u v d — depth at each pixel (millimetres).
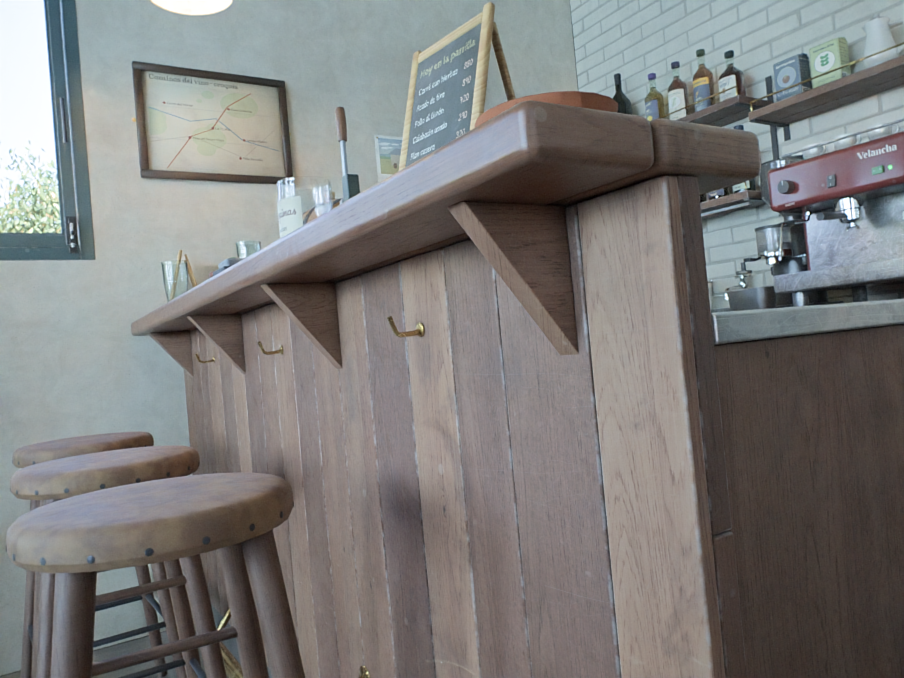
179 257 2343
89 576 751
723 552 645
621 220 681
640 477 682
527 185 638
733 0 2854
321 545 1438
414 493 1080
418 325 1028
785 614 702
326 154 2877
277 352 1560
